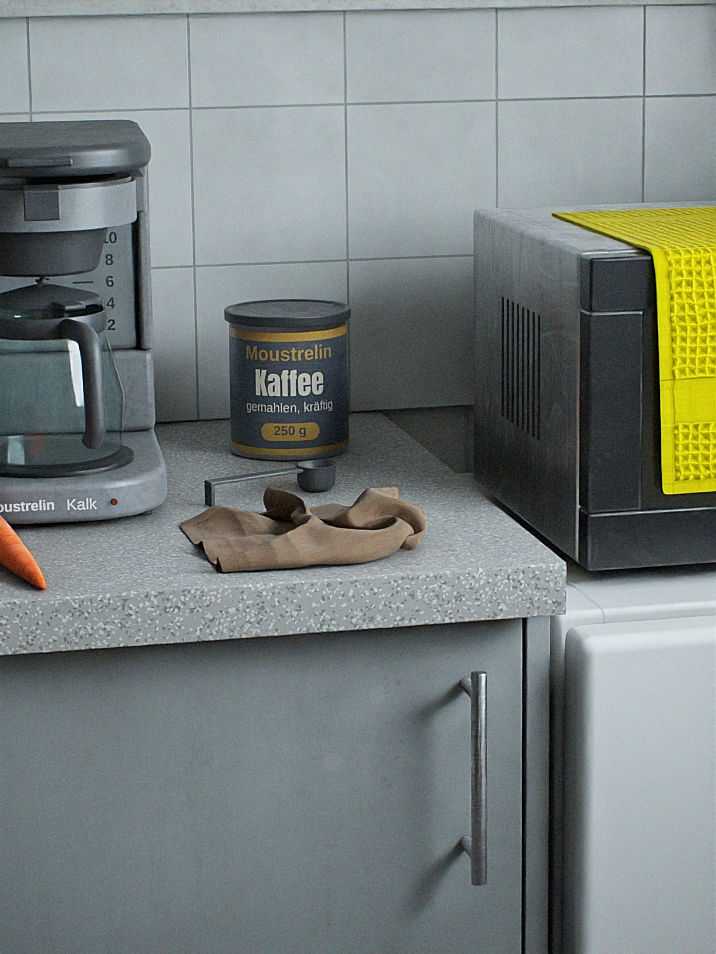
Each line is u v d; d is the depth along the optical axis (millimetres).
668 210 2192
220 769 1831
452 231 2380
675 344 1932
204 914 1853
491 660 1861
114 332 2197
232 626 1768
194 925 1853
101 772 1812
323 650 1830
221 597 1762
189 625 1761
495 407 2210
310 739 1842
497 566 1807
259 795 1842
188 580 1779
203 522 1932
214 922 1856
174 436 2295
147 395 2117
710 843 1900
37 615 1735
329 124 2332
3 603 1728
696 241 1969
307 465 2075
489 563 1816
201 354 2351
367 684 1843
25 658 1781
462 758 1872
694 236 2001
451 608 1802
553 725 1926
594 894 1887
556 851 1945
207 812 1836
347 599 1783
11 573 1804
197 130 2306
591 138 2391
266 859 1854
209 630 1765
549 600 1818
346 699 1842
